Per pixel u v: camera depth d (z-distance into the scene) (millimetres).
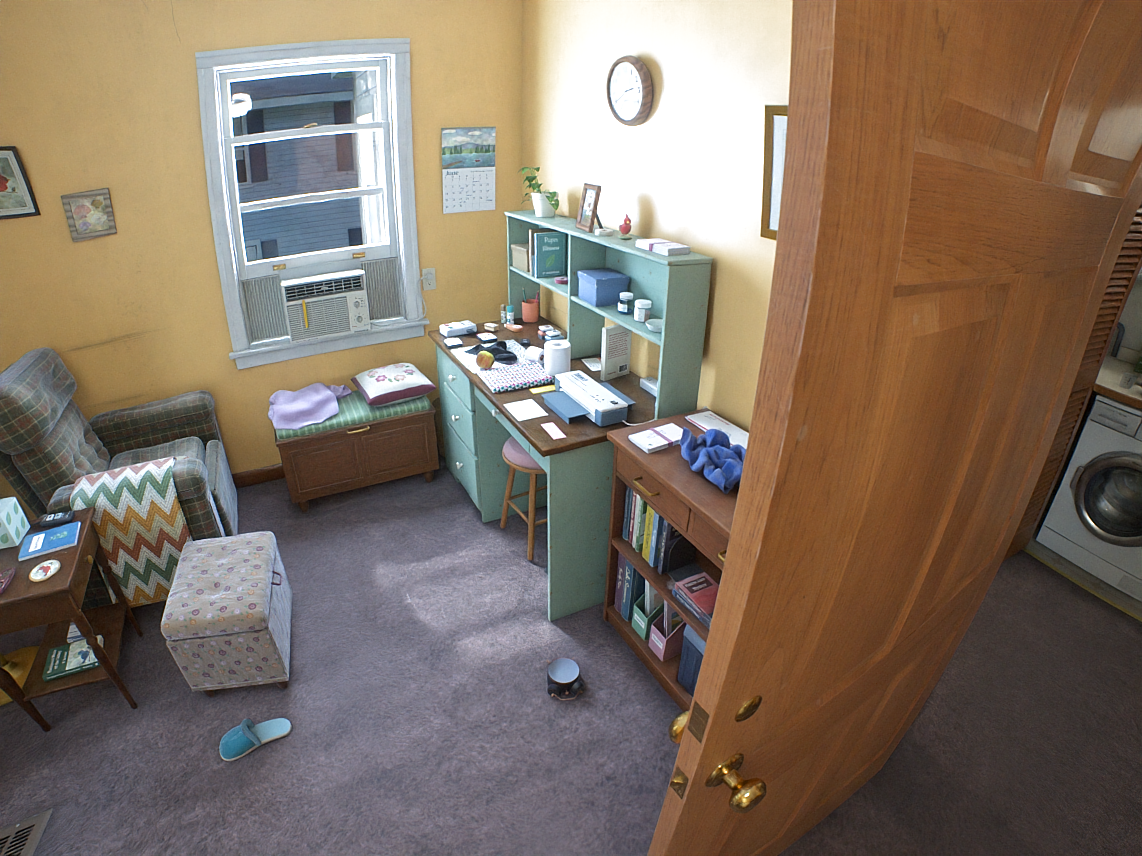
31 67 1743
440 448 3234
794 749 809
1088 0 431
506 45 2606
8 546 1470
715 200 1761
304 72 2331
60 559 1447
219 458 2403
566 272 2671
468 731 1729
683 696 1773
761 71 1444
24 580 1349
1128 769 1421
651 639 1944
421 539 2602
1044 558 2354
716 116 1654
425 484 3002
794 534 486
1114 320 1857
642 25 1824
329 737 1664
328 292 2681
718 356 1925
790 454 431
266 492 2892
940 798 1398
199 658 1622
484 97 2684
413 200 2741
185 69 1997
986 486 785
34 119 1805
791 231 367
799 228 360
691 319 1861
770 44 1382
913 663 1021
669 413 1988
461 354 2521
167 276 2340
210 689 1689
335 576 2358
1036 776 1414
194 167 2203
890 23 308
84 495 1712
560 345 2327
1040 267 590
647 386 2189
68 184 1953
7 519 1455
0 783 1362
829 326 393
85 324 2218
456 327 2728
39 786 1357
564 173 2562
